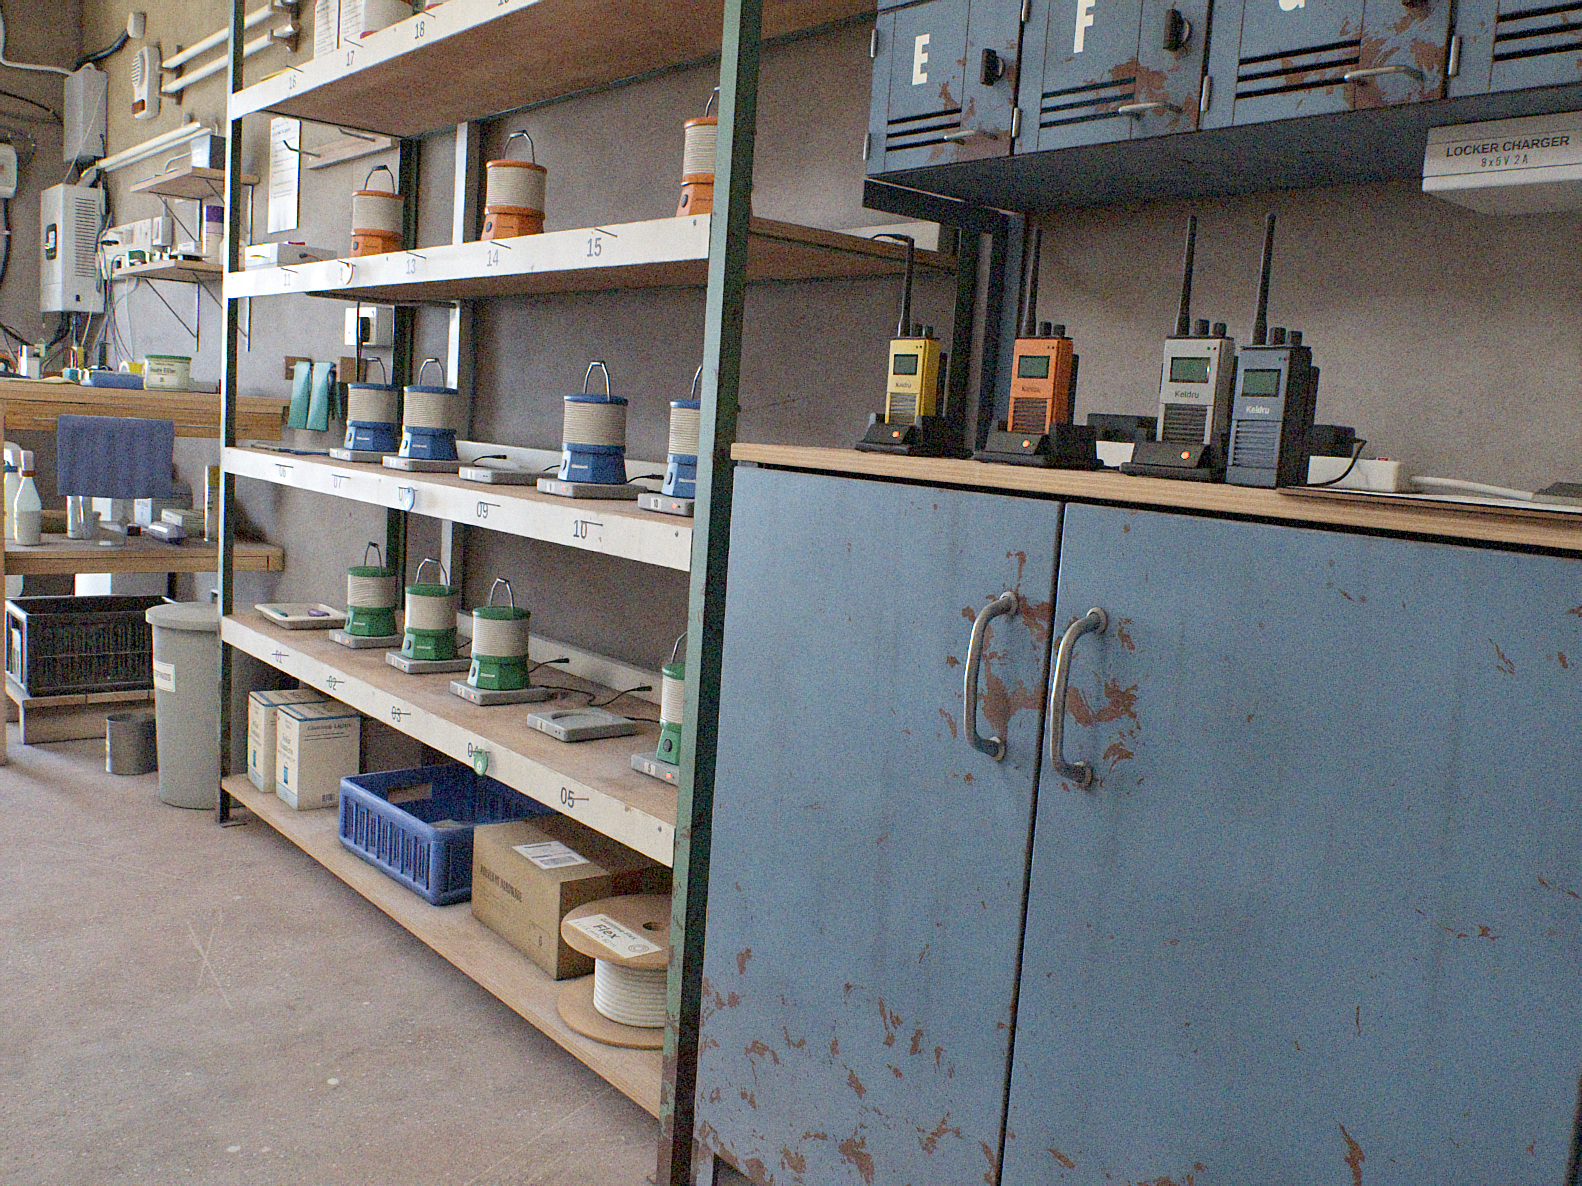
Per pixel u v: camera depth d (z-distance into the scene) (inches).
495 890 83.77
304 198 136.63
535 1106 71.26
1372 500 35.90
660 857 63.28
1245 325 57.04
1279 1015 38.85
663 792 67.97
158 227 170.26
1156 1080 42.14
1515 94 38.65
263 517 148.10
